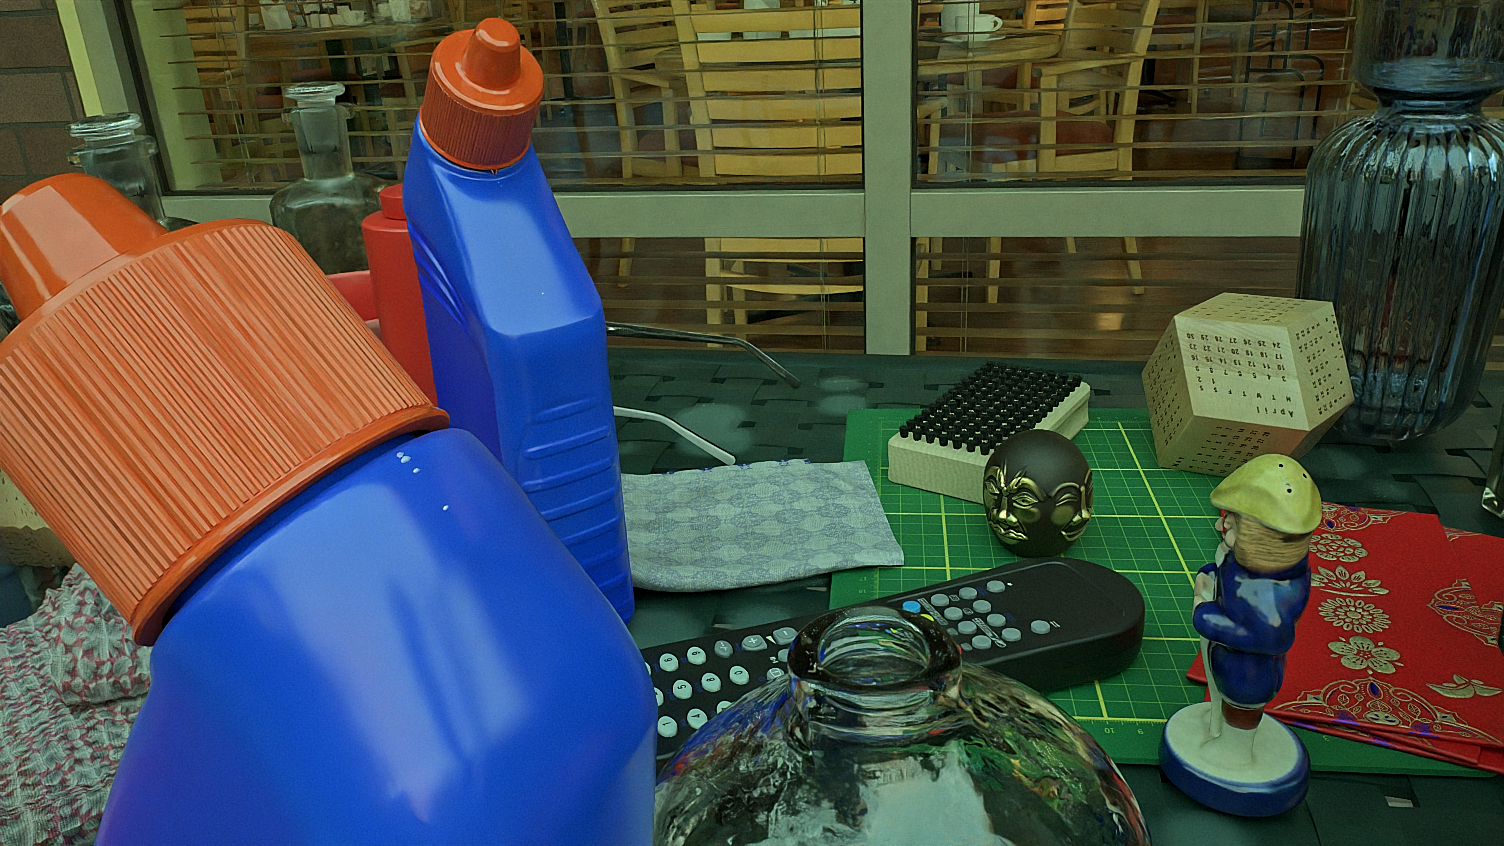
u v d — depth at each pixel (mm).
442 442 118
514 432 401
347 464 114
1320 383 522
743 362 756
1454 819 348
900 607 426
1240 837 346
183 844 118
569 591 122
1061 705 401
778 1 3104
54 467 108
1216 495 330
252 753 106
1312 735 380
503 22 372
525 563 118
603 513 429
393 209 468
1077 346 2839
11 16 1770
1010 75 4273
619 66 3244
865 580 486
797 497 556
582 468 417
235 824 111
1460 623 423
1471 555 471
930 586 438
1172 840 344
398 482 111
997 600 427
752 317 3052
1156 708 397
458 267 395
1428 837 343
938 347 2884
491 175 402
